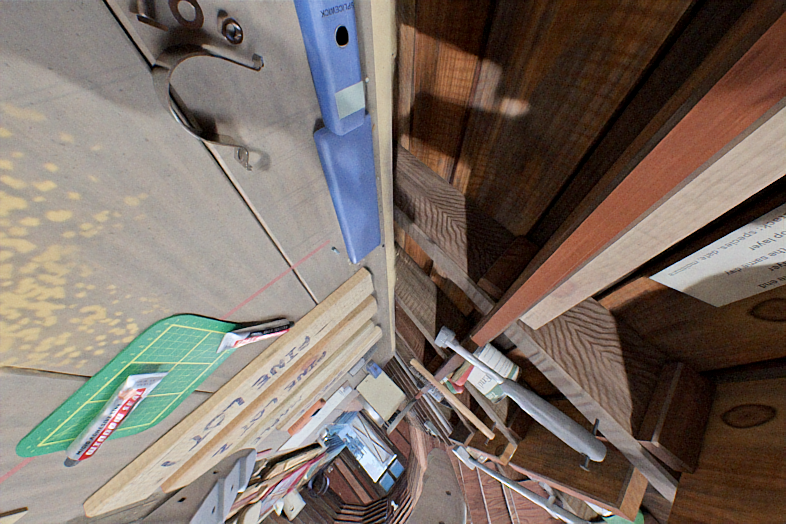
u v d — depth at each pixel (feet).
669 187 0.343
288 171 0.843
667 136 0.314
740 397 0.888
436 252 1.457
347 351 2.309
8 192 0.456
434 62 1.332
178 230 0.703
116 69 0.461
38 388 0.684
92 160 0.507
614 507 1.006
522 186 1.287
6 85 0.394
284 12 0.588
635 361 1.111
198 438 1.309
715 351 0.974
